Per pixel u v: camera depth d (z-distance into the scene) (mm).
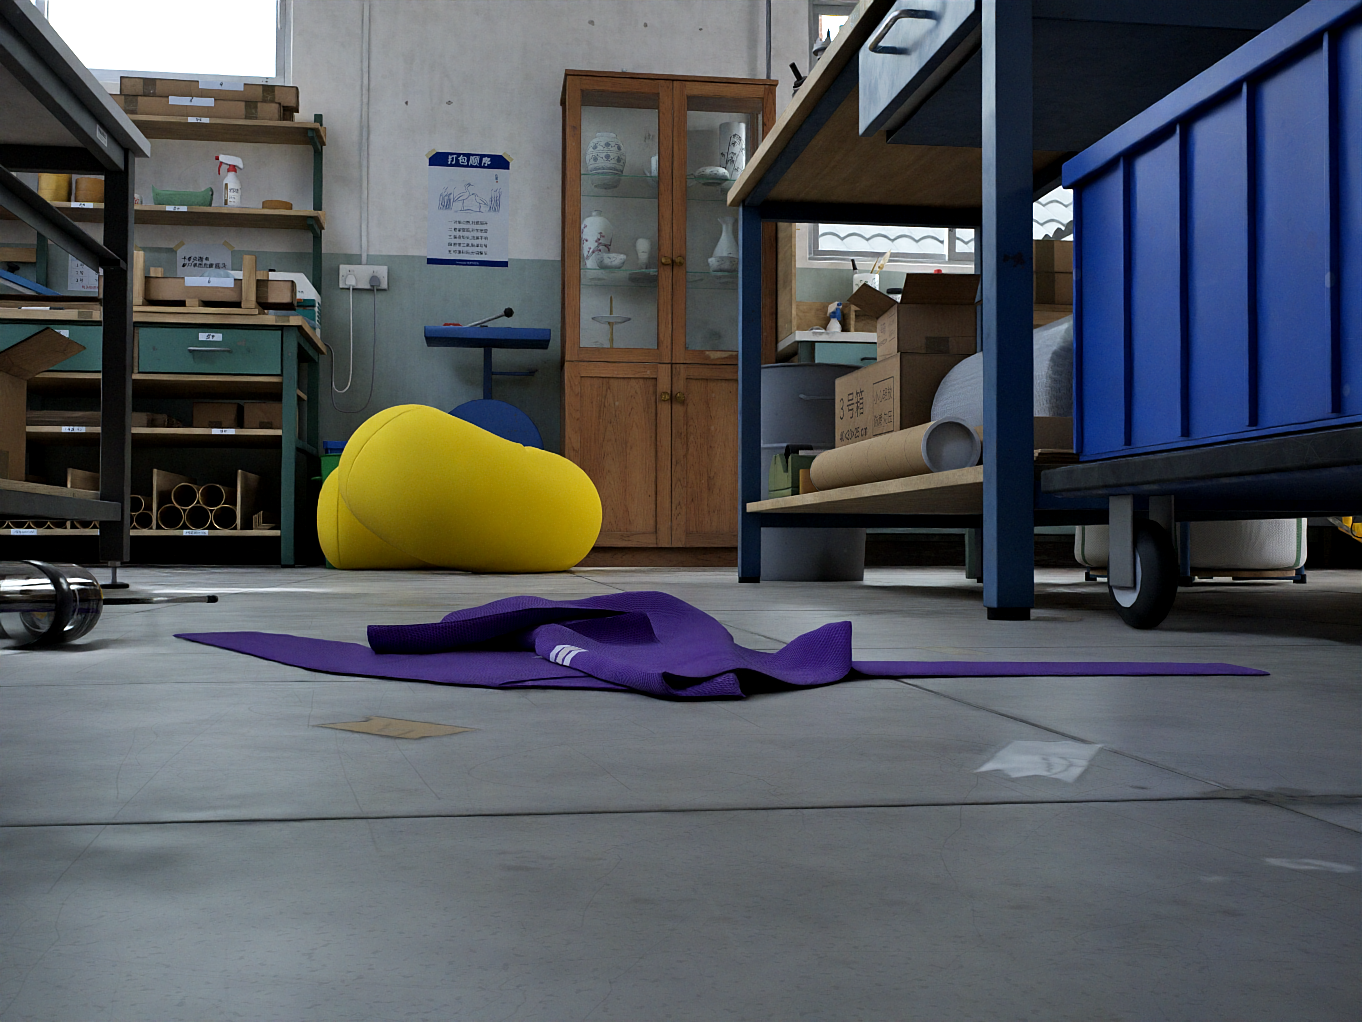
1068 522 2462
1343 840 353
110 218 2334
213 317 4416
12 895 293
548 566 3712
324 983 235
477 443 3539
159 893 295
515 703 654
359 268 5156
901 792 420
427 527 3462
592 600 1055
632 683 693
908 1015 220
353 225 5190
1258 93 1056
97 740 526
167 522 4531
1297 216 1004
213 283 4452
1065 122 1836
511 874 313
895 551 5437
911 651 986
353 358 5178
